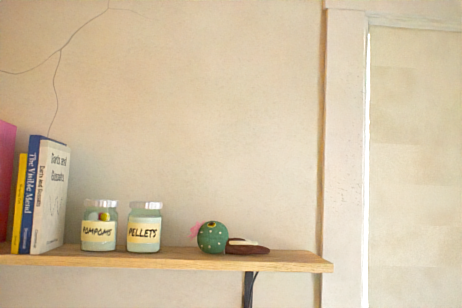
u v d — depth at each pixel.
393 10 1.182
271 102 1.143
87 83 1.101
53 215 0.937
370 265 1.125
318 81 1.162
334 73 1.150
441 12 1.195
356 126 1.141
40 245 0.867
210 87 1.131
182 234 1.086
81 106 1.093
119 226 1.073
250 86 1.142
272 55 1.157
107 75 1.108
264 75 1.149
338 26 1.164
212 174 1.109
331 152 1.127
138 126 1.102
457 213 1.164
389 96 1.181
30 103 1.082
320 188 1.133
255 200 1.113
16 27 1.097
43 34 1.102
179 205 1.092
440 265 1.144
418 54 1.203
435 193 1.164
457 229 1.159
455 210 1.164
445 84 1.201
